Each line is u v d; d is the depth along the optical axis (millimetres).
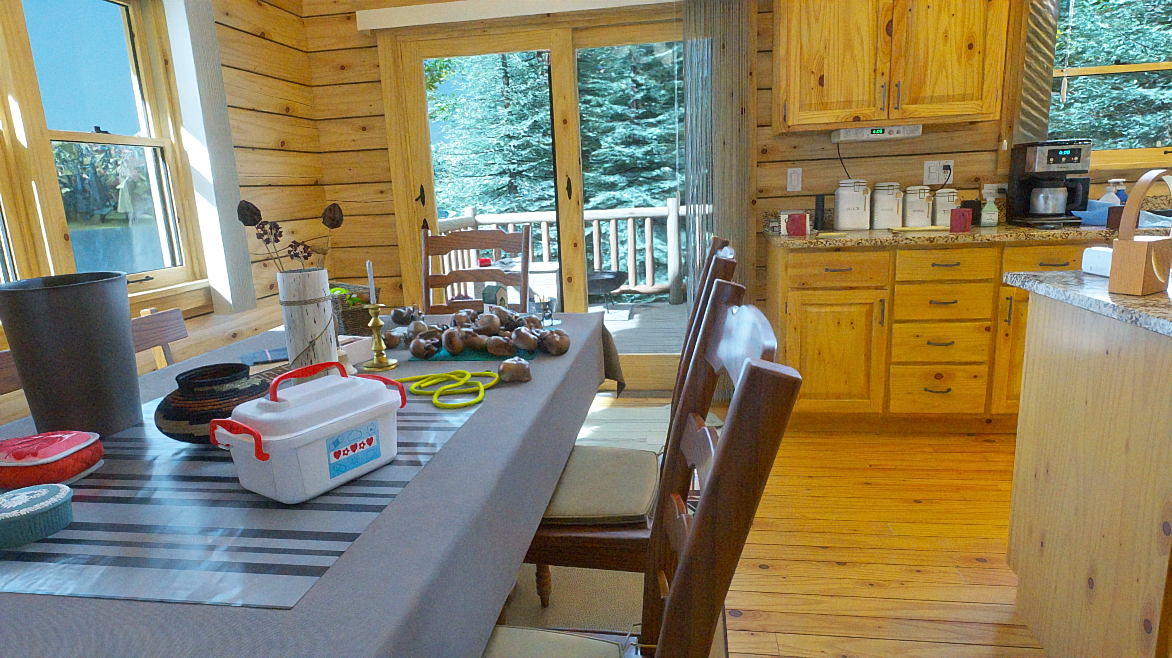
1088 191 3043
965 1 2828
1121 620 1349
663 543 981
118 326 1260
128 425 1298
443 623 785
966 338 2845
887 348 2925
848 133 3068
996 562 2027
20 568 810
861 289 2891
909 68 2920
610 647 990
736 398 504
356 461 1004
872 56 2935
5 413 2017
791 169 3372
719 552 531
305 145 3617
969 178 3265
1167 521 1184
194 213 2817
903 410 2950
